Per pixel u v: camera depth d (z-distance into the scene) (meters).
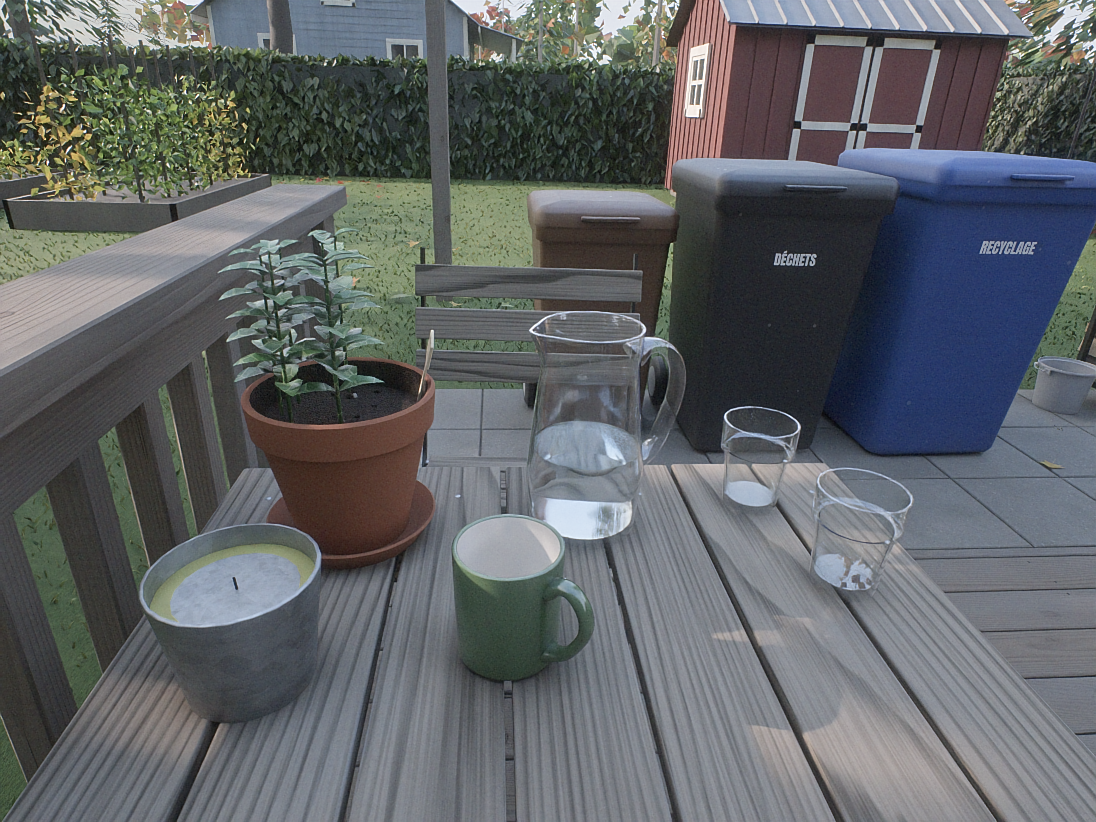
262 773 0.434
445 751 0.453
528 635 0.491
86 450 0.608
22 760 0.567
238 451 1.000
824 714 0.491
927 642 0.562
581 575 0.628
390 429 0.574
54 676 0.563
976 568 1.860
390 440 0.578
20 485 0.521
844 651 0.550
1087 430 2.726
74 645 1.491
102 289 0.617
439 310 1.310
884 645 0.558
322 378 0.691
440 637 0.550
